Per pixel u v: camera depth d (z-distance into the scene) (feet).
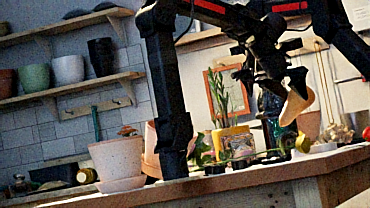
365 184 8.292
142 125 15.183
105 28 15.441
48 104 15.471
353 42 7.302
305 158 6.753
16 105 16.067
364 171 8.372
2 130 16.178
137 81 15.207
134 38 15.247
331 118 14.046
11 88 15.715
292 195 6.579
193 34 14.486
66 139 15.710
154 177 7.643
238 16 6.971
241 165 6.948
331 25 7.407
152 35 6.516
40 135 15.897
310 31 14.151
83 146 15.592
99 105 15.411
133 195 6.820
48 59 15.850
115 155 7.114
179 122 6.473
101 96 15.455
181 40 14.562
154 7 6.468
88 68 15.539
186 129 6.450
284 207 6.602
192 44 14.813
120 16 15.158
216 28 14.344
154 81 6.554
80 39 15.617
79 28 15.622
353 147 7.606
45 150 15.864
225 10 6.898
